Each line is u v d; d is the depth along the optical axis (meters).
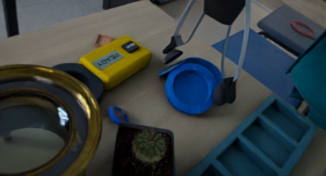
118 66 0.446
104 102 0.424
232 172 0.388
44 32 0.502
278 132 0.446
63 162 0.235
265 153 0.430
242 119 0.479
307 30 1.536
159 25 0.622
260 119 0.462
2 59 0.430
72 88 0.288
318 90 0.507
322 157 0.465
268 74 1.113
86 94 0.284
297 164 0.439
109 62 0.446
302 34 1.472
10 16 0.970
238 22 2.379
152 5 0.679
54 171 0.227
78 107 0.280
